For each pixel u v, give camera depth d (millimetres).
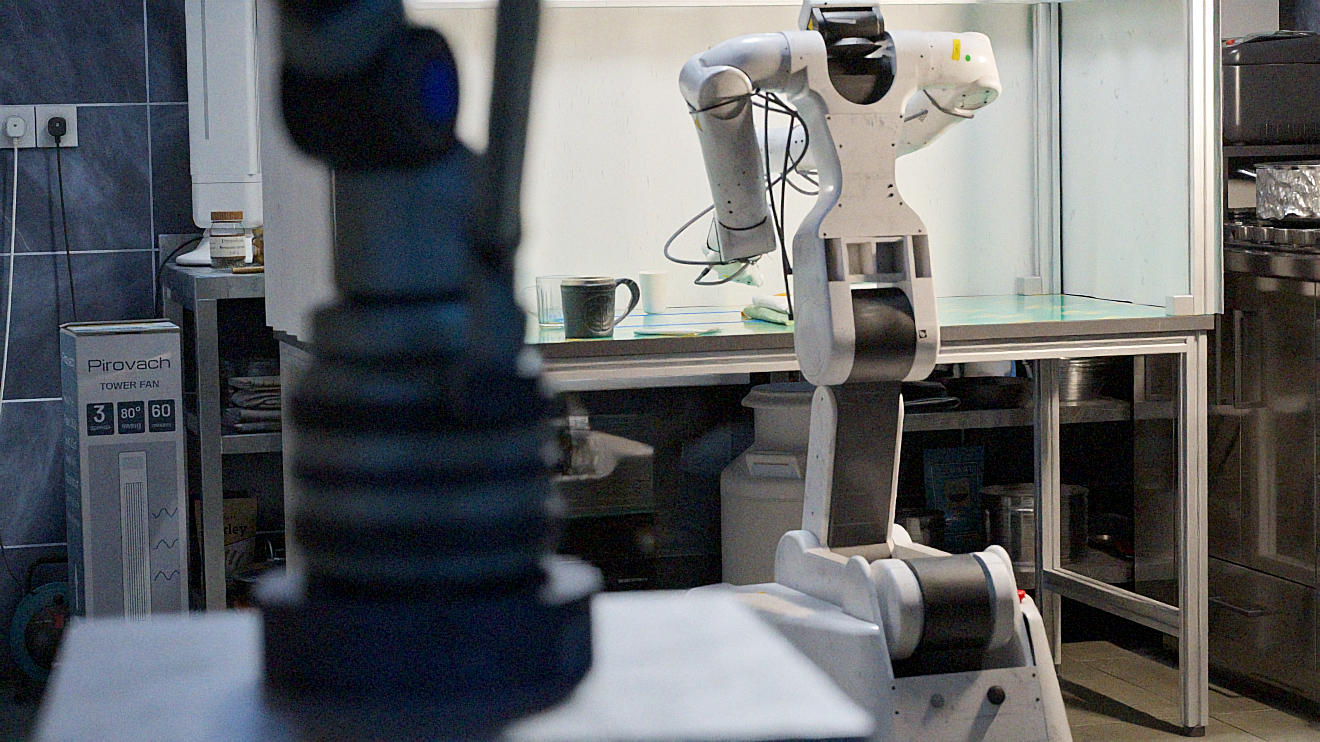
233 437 5831
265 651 1511
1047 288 6136
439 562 1482
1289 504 5687
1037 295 6118
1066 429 6951
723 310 5853
